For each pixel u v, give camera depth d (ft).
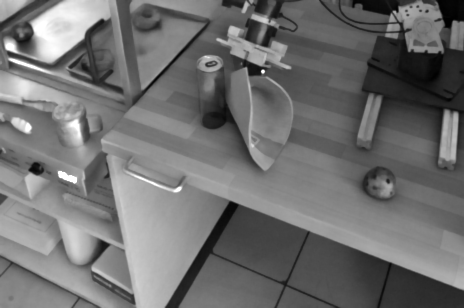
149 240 4.989
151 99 4.264
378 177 3.358
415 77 4.195
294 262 6.377
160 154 3.776
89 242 5.782
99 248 5.978
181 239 5.637
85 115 3.996
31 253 6.014
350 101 4.203
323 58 4.673
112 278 5.452
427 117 4.039
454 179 3.548
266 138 3.868
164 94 4.311
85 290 5.643
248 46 4.104
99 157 3.993
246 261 6.392
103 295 5.594
